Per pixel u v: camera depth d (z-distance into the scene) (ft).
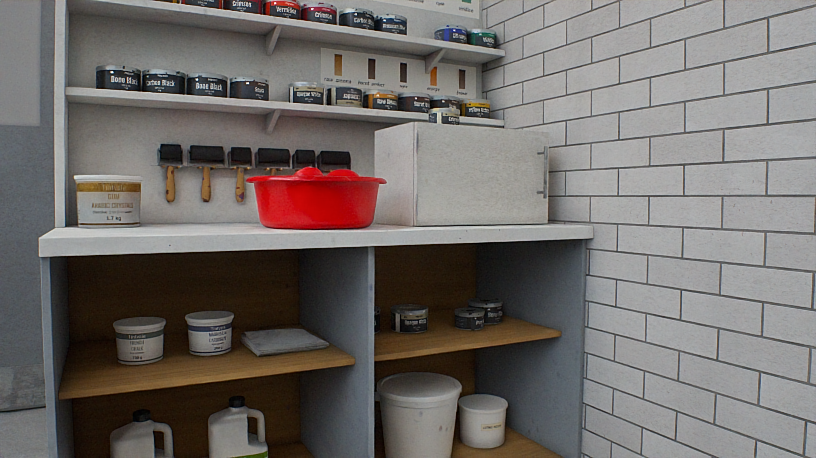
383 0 7.254
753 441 4.632
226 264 6.509
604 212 6.066
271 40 6.402
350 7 7.059
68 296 5.787
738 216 4.752
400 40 6.814
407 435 6.118
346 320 5.591
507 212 6.230
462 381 8.016
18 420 7.758
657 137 5.461
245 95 6.099
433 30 7.598
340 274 5.713
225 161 6.451
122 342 5.054
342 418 5.729
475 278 8.052
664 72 5.373
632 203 5.738
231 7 6.050
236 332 6.393
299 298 6.910
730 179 4.811
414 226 5.797
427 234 5.264
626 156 5.796
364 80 7.177
